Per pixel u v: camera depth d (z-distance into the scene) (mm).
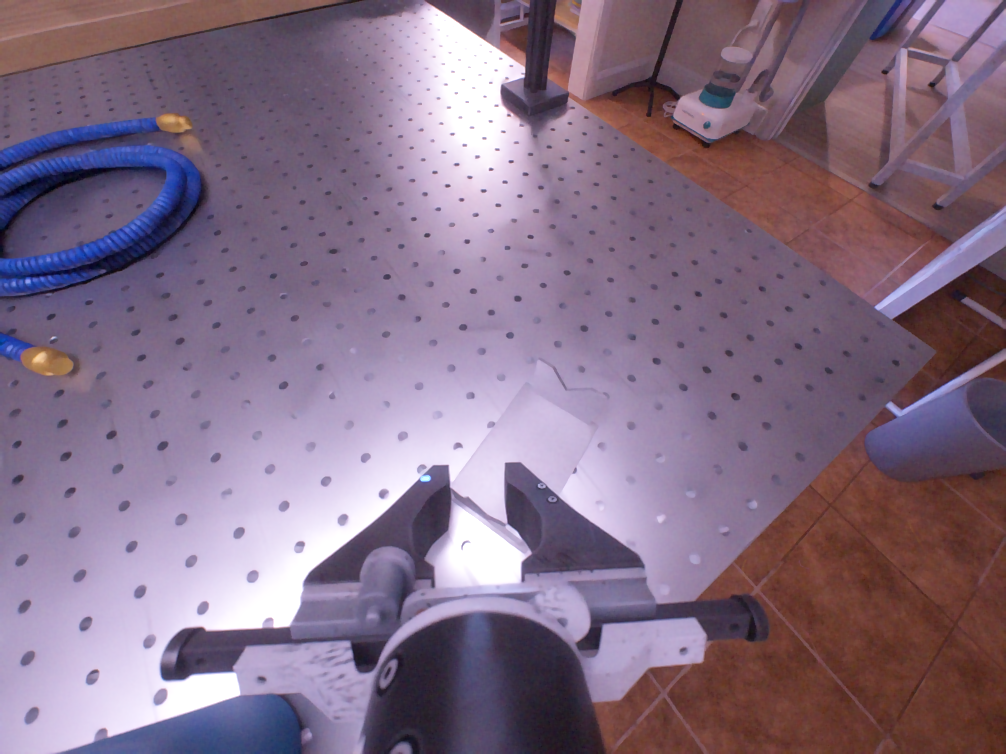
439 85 452
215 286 285
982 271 1439
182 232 314
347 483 215
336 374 250
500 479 216
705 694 777
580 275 301
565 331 273
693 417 241
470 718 66
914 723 759
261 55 481
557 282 296
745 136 1875
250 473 216
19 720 159
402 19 551
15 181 312
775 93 1735
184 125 379
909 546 931
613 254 314
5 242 303
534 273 300
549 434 231
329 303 284
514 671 75
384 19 552
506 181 361
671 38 1980
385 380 249
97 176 349
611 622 111
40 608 180
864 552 922
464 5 930
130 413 232
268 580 189
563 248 316
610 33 1807
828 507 976
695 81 1979
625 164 379
